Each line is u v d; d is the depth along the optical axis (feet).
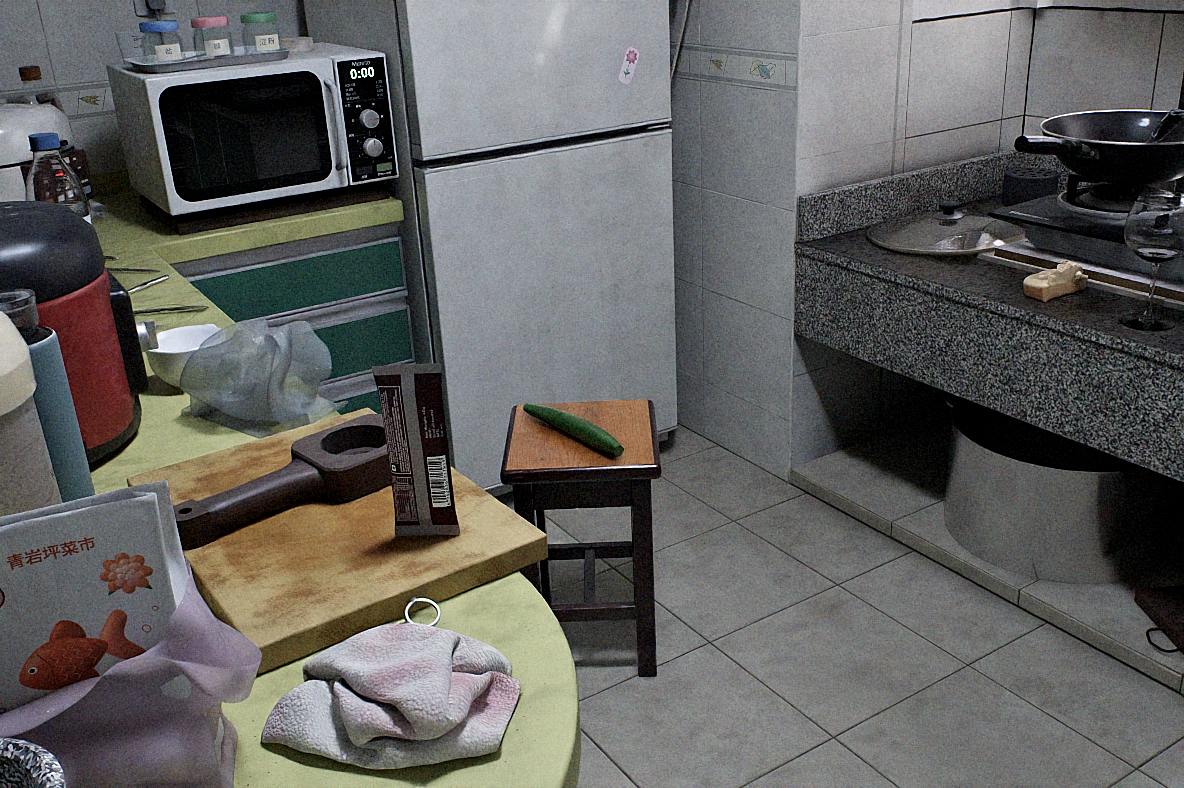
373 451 3.558
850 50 7.839
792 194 8.001
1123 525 6.976
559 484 6.214
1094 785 5.704
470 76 7.382
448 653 2.597
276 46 7.200
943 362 7.189
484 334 8.042
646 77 8.124
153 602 2.304
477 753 2.494
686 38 8.573
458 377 8.034
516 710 2.665
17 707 2.227
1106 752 5.919
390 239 7.860
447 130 7.409
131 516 2.247
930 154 8.599
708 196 8.829
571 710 2.656
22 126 6.684
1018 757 5.916
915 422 9.477
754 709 6.375
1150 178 6.838
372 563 3.159
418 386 3.091
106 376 3.976
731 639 6.999
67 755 2.256
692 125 8.778
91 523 2.225
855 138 8.122
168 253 7.001
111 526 2.244
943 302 7.065
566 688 2.732
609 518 8.486
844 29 7.752
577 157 8.014
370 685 2.543
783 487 8.806
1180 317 6.277
